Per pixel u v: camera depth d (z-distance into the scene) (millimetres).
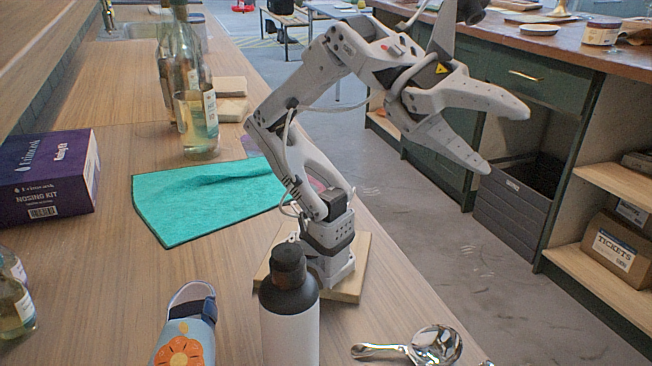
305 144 499
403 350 462
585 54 1526
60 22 466
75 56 1600
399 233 2231
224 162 865
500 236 2184
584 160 1715
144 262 602
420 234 2225
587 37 1623
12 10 483
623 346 1647
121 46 1760
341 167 2883
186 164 863
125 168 846
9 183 650
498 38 1887
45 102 1152
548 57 1667
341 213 490
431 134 369
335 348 476
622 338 1676
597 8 4976
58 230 668
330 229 469
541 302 1825
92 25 2127
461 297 1840
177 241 638
